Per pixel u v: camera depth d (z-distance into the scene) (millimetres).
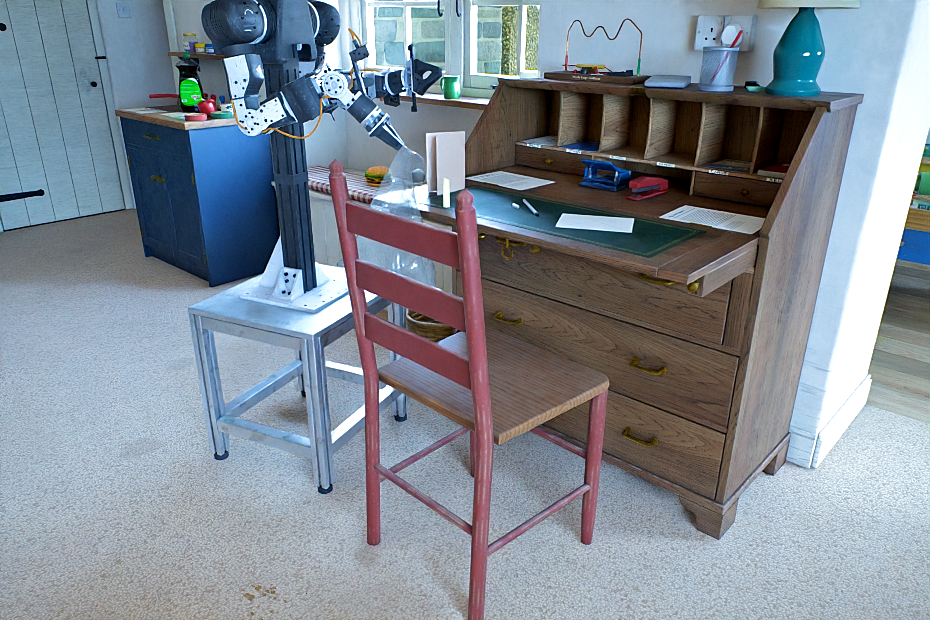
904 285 3407
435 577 1603
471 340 1210
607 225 1522
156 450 2068
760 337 1566
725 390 1601
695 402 1663
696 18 1869
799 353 1858
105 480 1932
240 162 3263
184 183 3218
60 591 1557
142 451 2062
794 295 1679
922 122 1910
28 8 3964
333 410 2285
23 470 1972
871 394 2406
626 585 1584
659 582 1593
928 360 2652
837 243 1792
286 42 1644
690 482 1737
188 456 2040
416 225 1219
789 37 1565
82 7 4161
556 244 1409
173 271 3530
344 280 2019
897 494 1896
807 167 1496
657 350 1693
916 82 1734
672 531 1753
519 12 2751
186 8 3548
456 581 1592
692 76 1920
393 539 1720
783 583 1593
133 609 1511
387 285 1354
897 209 1968
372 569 1626
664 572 1622
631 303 1705
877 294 2077
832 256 1809
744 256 1419
